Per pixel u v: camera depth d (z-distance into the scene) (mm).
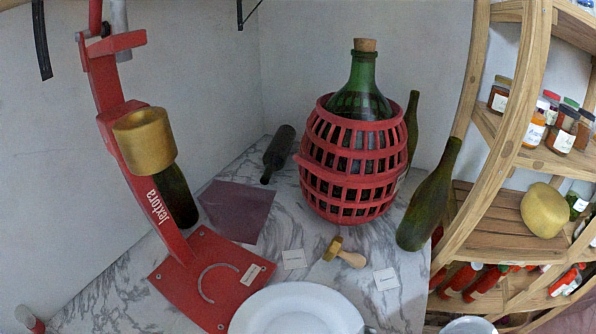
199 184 605
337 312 268
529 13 166
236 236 456
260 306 279
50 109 210
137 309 246
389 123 372
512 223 374
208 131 611
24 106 159
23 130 160
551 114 304
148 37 376
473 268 423
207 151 620
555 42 292
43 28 163
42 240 173
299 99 778
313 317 281
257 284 337
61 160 236
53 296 150
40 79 183
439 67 524
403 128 410
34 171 181
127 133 148
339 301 286
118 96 208
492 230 380
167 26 412
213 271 354
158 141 170
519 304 306
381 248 416
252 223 494
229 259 384
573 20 120
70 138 253
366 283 343
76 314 166
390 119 376
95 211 303
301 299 297
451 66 506
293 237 460
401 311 273
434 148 622
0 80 107
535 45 171
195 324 253
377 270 367
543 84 361
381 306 292
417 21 502
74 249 240
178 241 326
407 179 624
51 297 144
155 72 415
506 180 521
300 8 635
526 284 396
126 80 353
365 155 370
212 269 358
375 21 556
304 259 405
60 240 213
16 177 143
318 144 415
